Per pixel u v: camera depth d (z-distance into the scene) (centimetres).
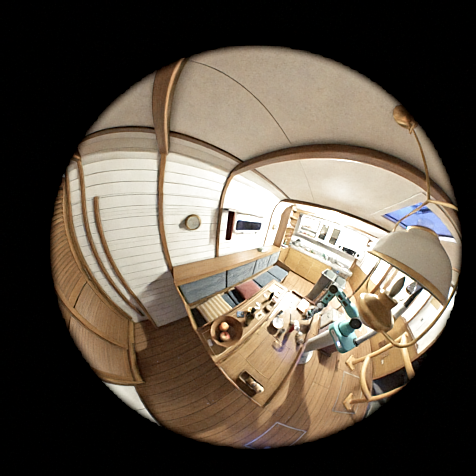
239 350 36.3
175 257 71.4
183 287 61.9
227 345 35.0
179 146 22.9
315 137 15.5
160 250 56.7
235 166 58.1
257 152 37.6
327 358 45.6
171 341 44.6
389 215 25.8
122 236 24.5
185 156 32.4
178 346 44.0
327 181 44.2
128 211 24.1
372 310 5.6
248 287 120.4
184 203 59.4
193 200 64.3
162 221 49.6
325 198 74.9
